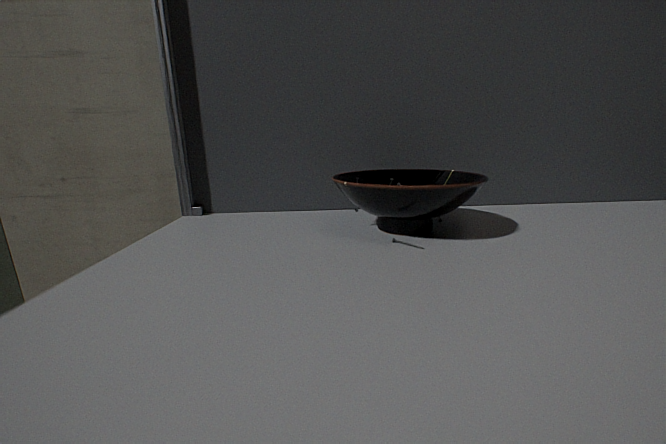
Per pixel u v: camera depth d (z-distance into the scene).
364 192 0.435
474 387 0.192
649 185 0.710
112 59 0.698
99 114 0.724
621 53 0.638
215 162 0.648
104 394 0.192
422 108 0.644
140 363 0.219
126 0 0.671
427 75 0.629
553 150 0.679
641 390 0.187
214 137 0.636
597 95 0.656
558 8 0.611
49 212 0.776
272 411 0.178
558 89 0.649
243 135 0.638
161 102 0.723
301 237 0.495
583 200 0.711
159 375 0.207
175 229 0.555
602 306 0.280
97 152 0.745
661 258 0.384
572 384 0.193
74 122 0.727
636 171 0.700
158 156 0.752
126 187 0.767
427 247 0.439
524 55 0.629
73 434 0.166
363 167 0.667
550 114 0.660
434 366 0.210
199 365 0.216
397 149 0.661
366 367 0.211
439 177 0.590
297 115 0.634
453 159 0.673
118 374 0.209
